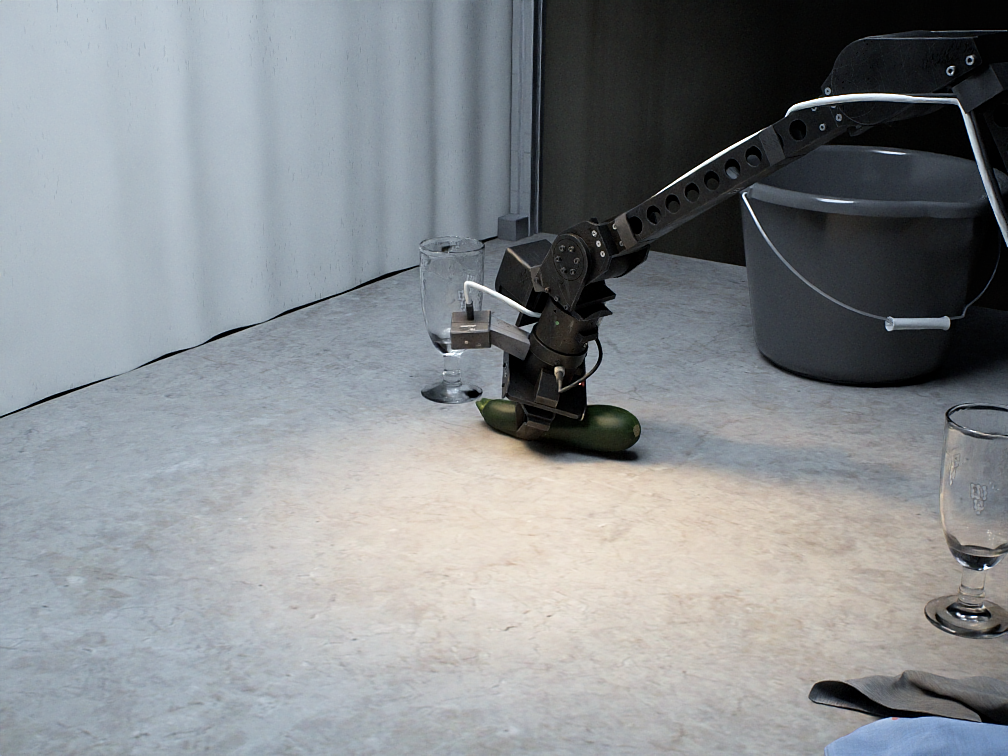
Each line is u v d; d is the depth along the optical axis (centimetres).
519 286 158.2
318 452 161.9
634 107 303.2
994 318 210.7
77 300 177.4
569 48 277.5
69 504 148.6
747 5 339.0
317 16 203.3
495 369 187.9
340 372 186.2
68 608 128.6
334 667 119.9
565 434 161.5
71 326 177.5
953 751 104.2
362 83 214.7
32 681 117.4
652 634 125.5
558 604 130.3
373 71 216.3
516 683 118.0
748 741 110.7
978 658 122.4
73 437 165.1
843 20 390.0
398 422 170.5
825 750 108.0
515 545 141.1
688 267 234.1
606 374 186.7
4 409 171.2
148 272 186.3
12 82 164.0
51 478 154.5
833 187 201.2
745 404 177.2
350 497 150.9
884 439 167.3
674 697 116.3
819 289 178.1
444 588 132.8
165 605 129.3
